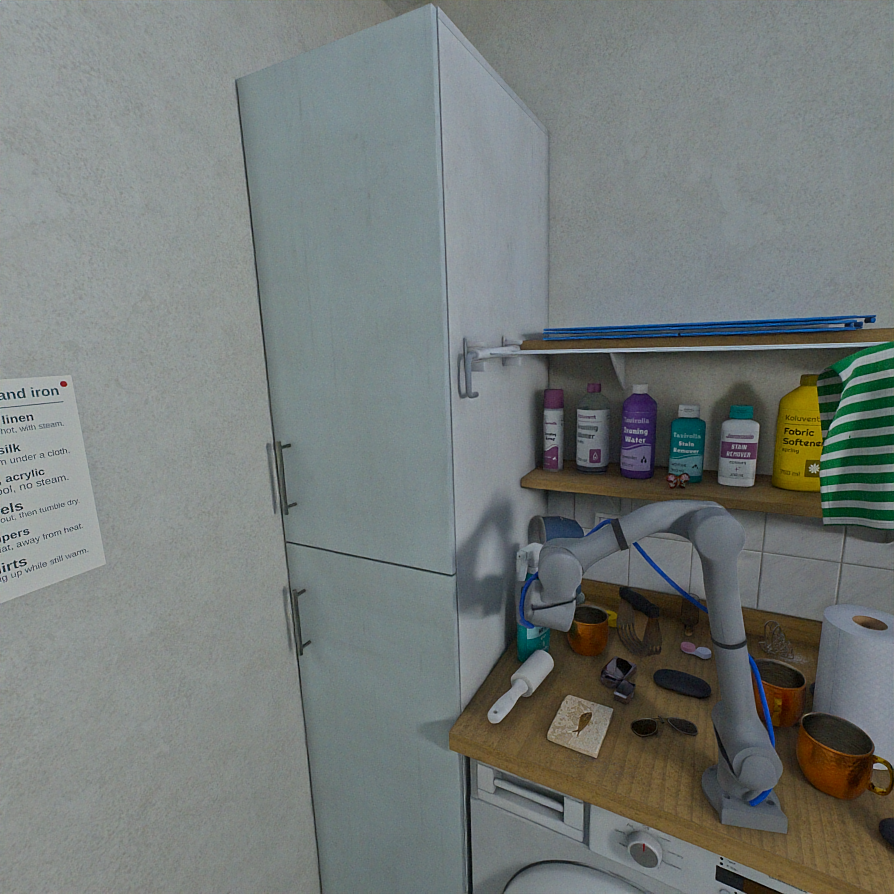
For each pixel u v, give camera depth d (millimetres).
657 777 857
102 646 820
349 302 937
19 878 749
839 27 985
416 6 1353
